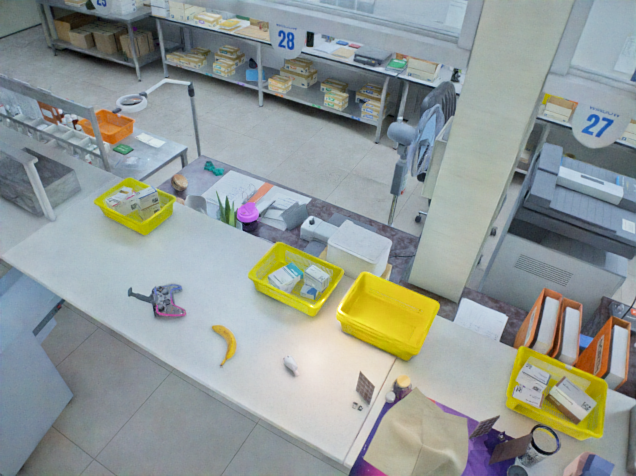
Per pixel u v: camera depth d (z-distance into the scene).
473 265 2.136
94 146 2.772
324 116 4.928
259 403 1.447
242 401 1.448
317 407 1.448
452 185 1.773
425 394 1.499
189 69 5.197
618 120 1.388
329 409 1.445
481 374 1.564
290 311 1.726
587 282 2.261
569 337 1.628
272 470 2.232
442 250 1.989
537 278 2.401
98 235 1.968
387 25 1.565
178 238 1.982
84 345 2.690
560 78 1.341
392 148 4.521
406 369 1.567
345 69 4.941
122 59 5.352
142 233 1.978
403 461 1.324
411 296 1.668
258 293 1.781
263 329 1.659
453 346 1.646
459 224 1.864
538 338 1.619
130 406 2.430
